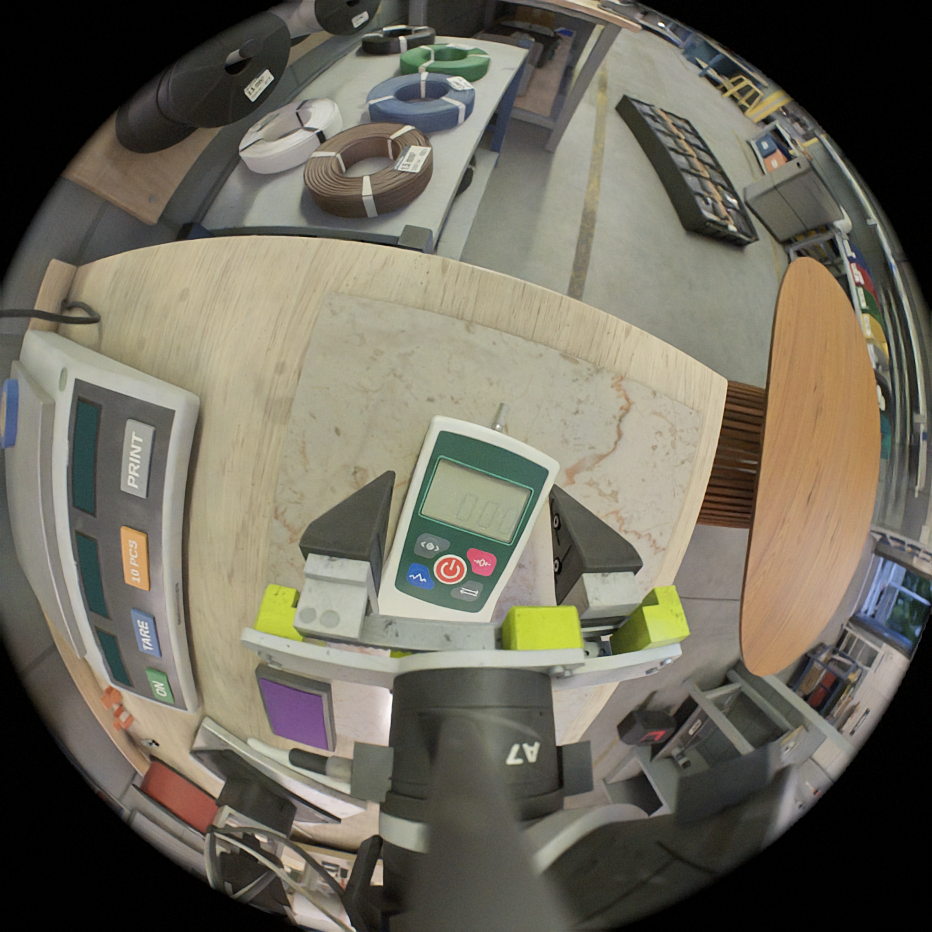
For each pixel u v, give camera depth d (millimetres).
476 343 175
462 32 533
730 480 758
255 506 181
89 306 138
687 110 878
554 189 985
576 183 984
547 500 189
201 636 190
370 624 100
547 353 178
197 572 183
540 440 184
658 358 186
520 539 154
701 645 1307
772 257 1065
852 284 531
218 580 185
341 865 223
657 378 188
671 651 95
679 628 95
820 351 357
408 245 347
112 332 152
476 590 155
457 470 151
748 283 1078
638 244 1033
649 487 193
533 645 87
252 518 182
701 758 1123
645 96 870
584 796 1481
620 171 978
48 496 88
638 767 1377
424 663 84
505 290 176
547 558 193
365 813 234
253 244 159
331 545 109
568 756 70
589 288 1048
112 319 150
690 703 1389
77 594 104
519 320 178
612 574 115
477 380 178
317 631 92
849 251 456
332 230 382
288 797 196
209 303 162
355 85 317
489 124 718
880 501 597
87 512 111
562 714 214
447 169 372
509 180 972
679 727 1428
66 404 90
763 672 454
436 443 146
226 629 190
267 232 386
